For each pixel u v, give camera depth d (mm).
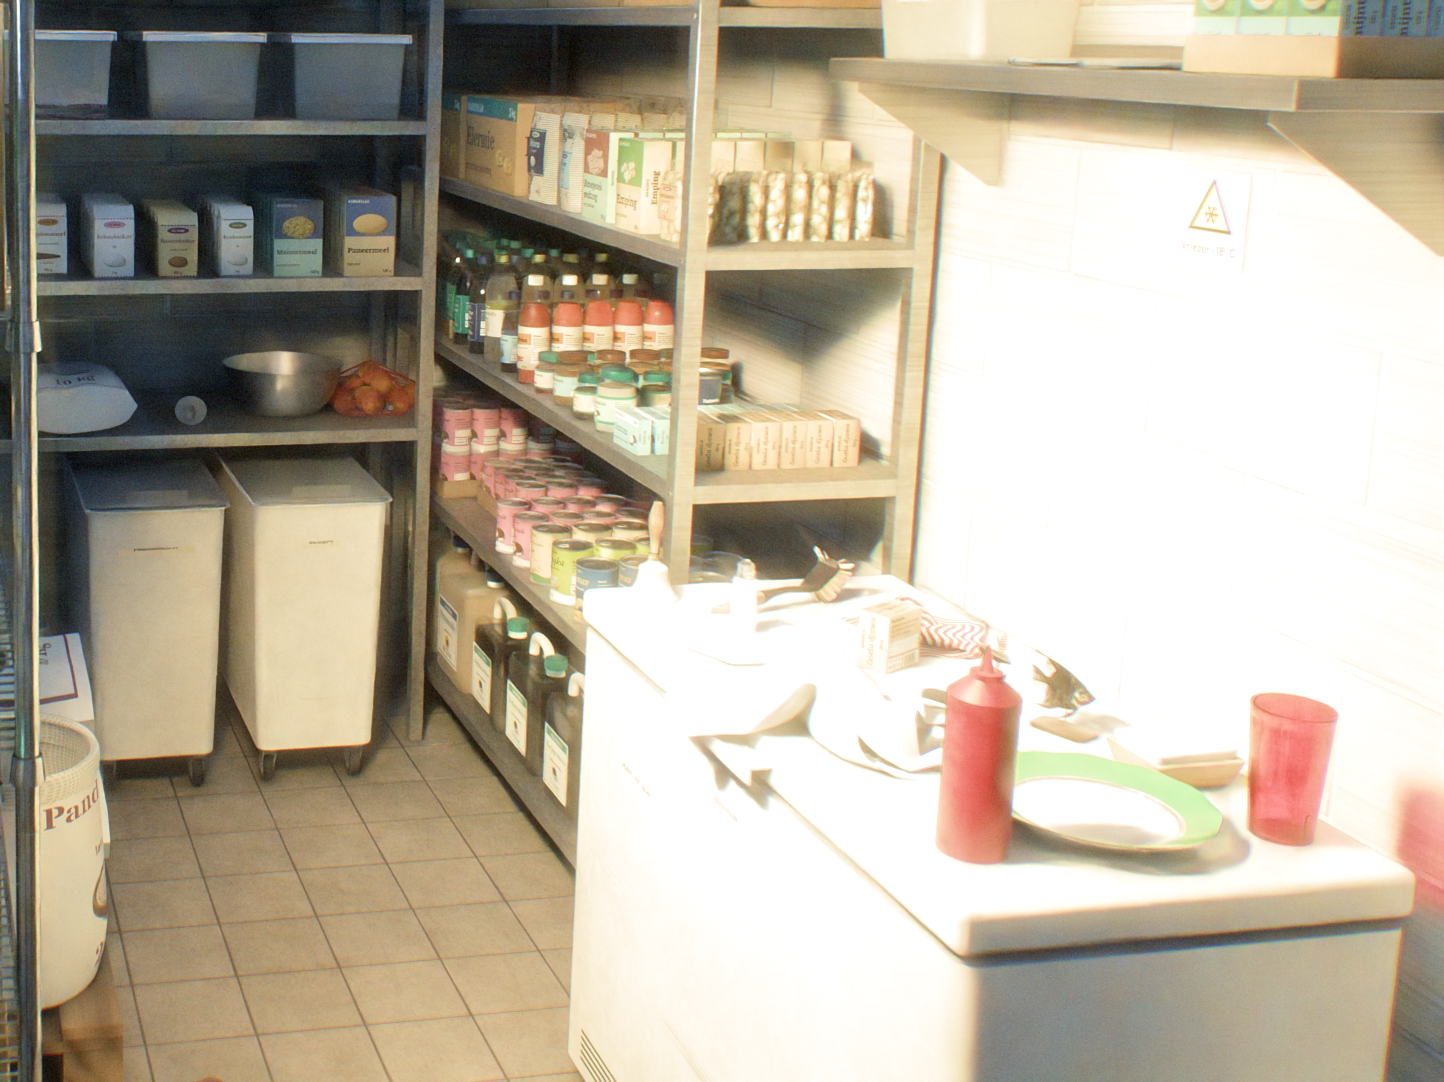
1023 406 2834
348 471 4331
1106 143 2628
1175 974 1931
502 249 4303
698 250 2963
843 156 3255
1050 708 2366
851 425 3173
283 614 4106
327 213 4449
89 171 4622
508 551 4010
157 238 4200
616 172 3361
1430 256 2067
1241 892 1932
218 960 3419
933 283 3080
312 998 3290
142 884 3716
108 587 4017
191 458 4444
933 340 3083
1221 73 2090
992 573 2924
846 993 2114
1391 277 2122
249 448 4556
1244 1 2048
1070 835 2036
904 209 3166
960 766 1970
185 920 3570
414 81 4661
